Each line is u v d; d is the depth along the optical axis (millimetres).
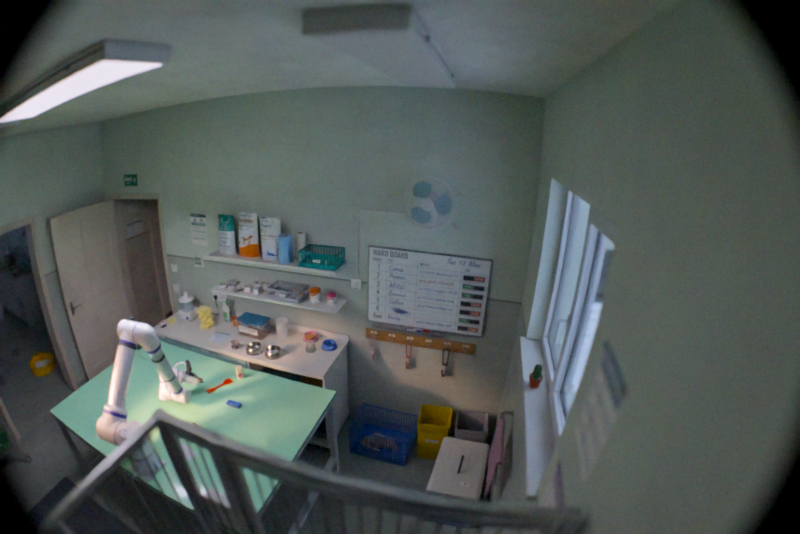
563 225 2007
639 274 706
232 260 3005
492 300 2864
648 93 645
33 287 4331
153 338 1907
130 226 4015
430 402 3302
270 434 2192
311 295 3004
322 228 2996
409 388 3302
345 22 840
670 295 551
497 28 923
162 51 951
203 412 2286
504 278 2788
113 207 3567
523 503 1373
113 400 1702
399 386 3319
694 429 392
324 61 1591
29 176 2406
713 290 410
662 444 473
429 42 1108
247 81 2080
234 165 2996
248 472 1876
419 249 2870
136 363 2669
